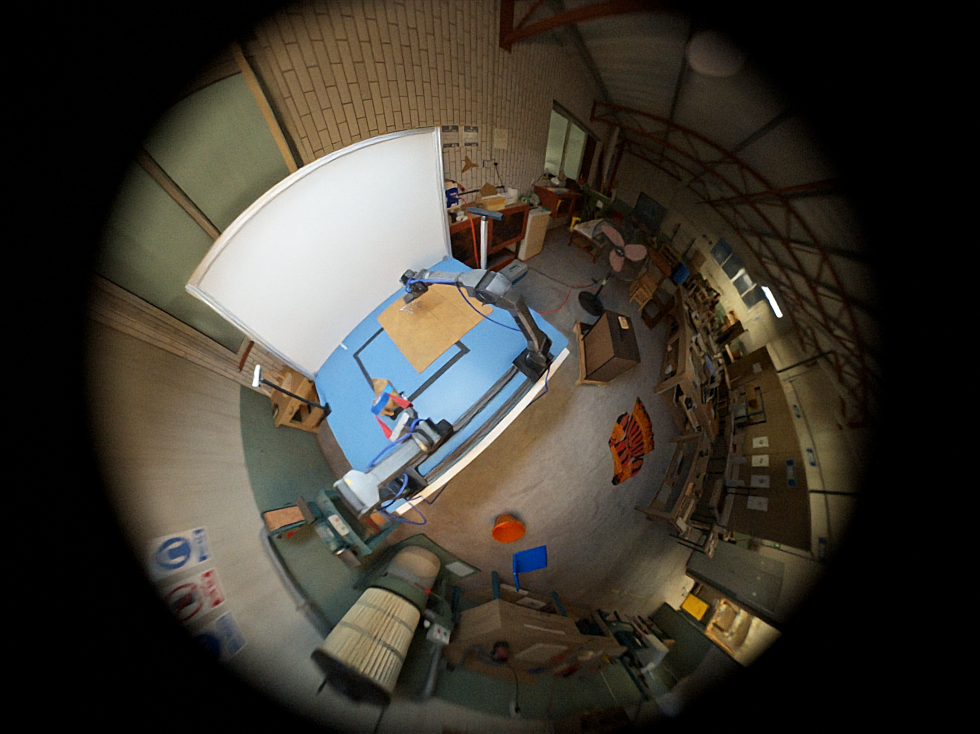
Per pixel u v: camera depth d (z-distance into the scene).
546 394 1.667
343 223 0.410
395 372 0.783
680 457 0.974
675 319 2.025
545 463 1.409
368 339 0.850
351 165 0.200
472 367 0.798
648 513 0.750
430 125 0.370
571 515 1.134
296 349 0.553
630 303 2.210
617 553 0.656
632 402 1.598
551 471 1.373
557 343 0.849
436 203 0.691
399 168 0.366
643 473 1.200
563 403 1.630
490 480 1.355
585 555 0.791
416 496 0.568
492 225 1.462
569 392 1.671
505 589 0.564
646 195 1.978
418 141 0.273
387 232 0.639
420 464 0.630
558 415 1.586
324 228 0.346
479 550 0.987
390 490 0.384
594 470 1.334
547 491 1.289
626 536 0.782
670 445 1.270
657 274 2.876
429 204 0.669
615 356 1.079
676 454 1.018
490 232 1.520
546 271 2.323
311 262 0.401
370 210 0.467
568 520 1.109
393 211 0.563
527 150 0.996
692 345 1.123
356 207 0.398
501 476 1.371
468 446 0.643
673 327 1.816
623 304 2.181
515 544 1.019
